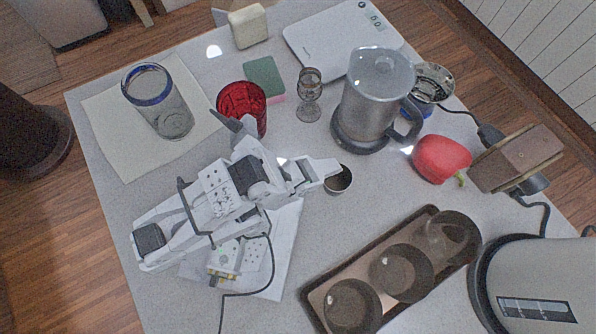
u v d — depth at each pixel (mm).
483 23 1640
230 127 355
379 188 544
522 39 1499
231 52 657
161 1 1735
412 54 651
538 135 461
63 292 1264
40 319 1228
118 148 574
